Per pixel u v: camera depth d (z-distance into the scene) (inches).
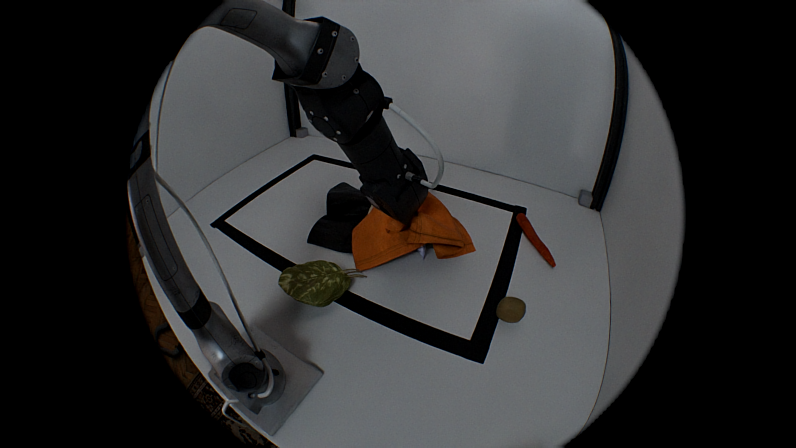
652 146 12.90
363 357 14.81
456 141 33.17
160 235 5.72
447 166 34.20
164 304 15.01
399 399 12.65
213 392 29.12
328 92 9.72
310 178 31.69
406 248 20.15
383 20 27.79
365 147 12.60
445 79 29.35
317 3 29.03
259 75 32.97
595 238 23.19
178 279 6.62
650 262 11.47
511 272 20.25
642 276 12.23
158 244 5.63
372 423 11.32
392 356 14.94
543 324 16.21
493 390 12.79
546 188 33.22
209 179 31.11
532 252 21.98
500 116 28.88
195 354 12.47
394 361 14.67
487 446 9.64
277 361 13.04
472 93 28.90
